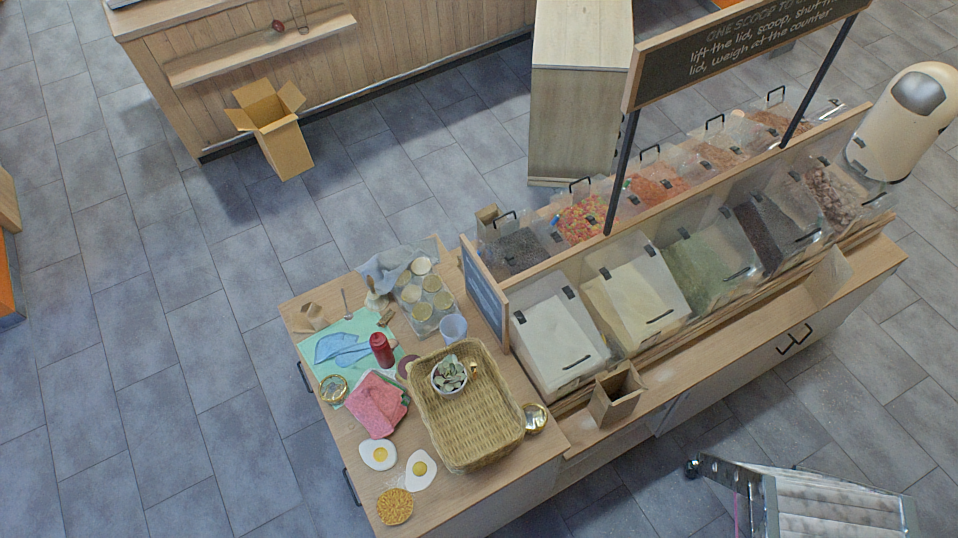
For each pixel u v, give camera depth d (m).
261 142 3.281
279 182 3.460
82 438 2.694
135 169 3.530
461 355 1.840
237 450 2.655
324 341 1.969
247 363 2.872
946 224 3.232
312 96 3.520
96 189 3.454
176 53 2.947
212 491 2.565
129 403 2.777
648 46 1.282
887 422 2.675
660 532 2.453
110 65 4.018
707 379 2.101
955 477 2.547
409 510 1.687
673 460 2.603
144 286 3.107
